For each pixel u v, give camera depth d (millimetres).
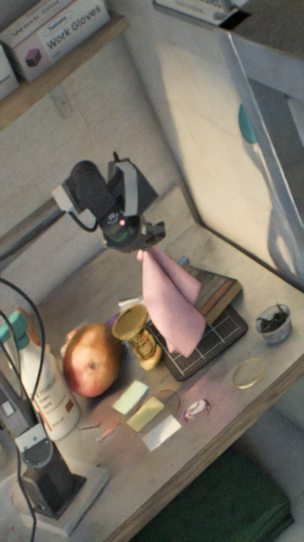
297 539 2740
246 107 1323
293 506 2812
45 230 2186
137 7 2517
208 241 2843
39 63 2451
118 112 2754
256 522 2730
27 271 2762
